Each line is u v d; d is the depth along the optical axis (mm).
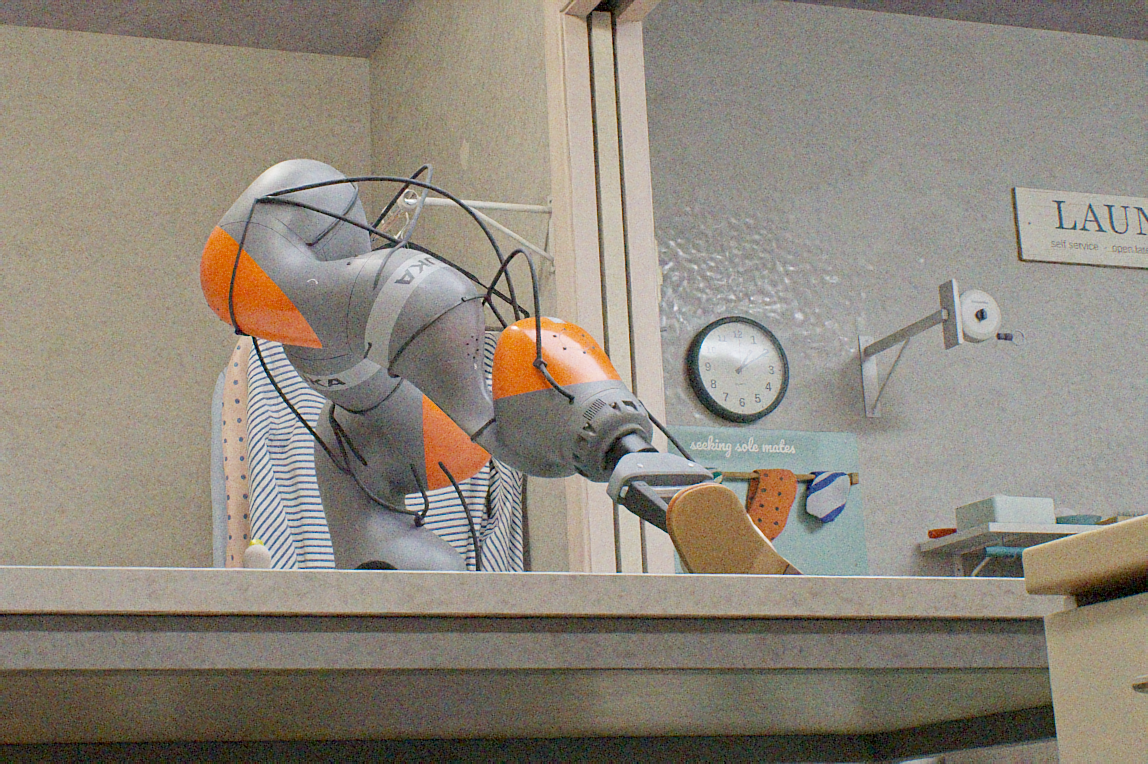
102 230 4580
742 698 2330
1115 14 5458
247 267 2401
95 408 4465
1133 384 5317
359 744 2758
